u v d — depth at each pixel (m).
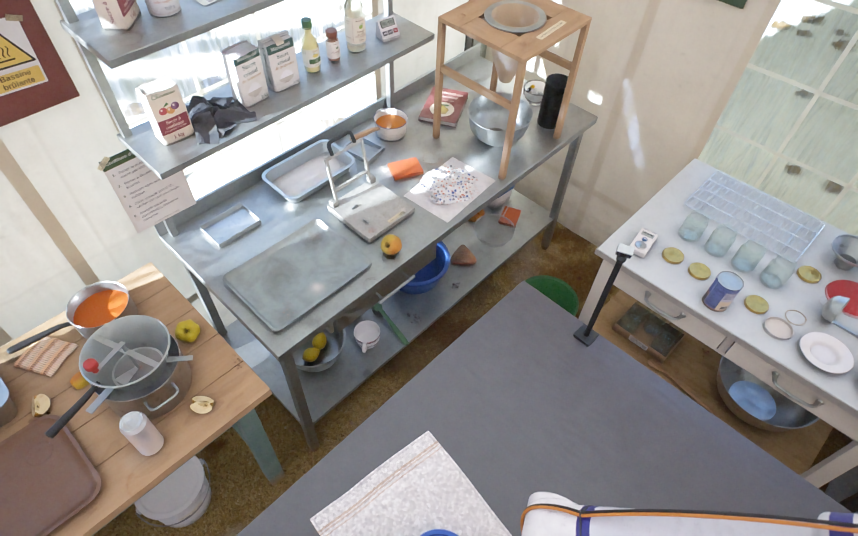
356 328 2.385
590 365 1.811
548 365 1.808
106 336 1.603
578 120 2.412
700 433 1.676
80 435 1.607
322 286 1.833
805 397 1.737
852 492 2.143
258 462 2.138
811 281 1.869
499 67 2.047
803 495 1.572
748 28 2.007
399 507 1.524
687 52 2.198
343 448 1.627
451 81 2.582
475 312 2.814
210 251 1.921
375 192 2.073
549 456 1.623
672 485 1.580
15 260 1.797
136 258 2.119
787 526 0.852
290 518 1.508
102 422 1.631
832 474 1.825
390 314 2.508
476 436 1.656
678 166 2.491
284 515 1.512
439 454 1.616
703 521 0.922
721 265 1.917
